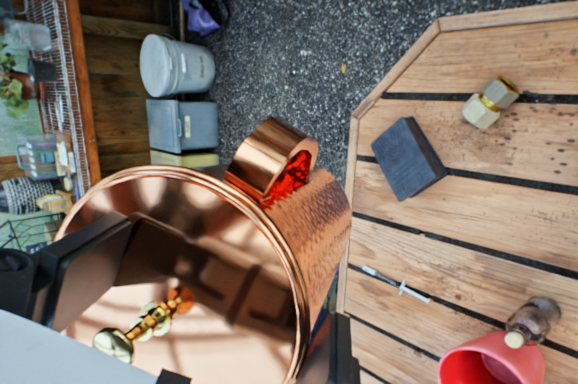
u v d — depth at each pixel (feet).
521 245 1.612
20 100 5.828
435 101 1.745
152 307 0.480
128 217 0.462
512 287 1.672
